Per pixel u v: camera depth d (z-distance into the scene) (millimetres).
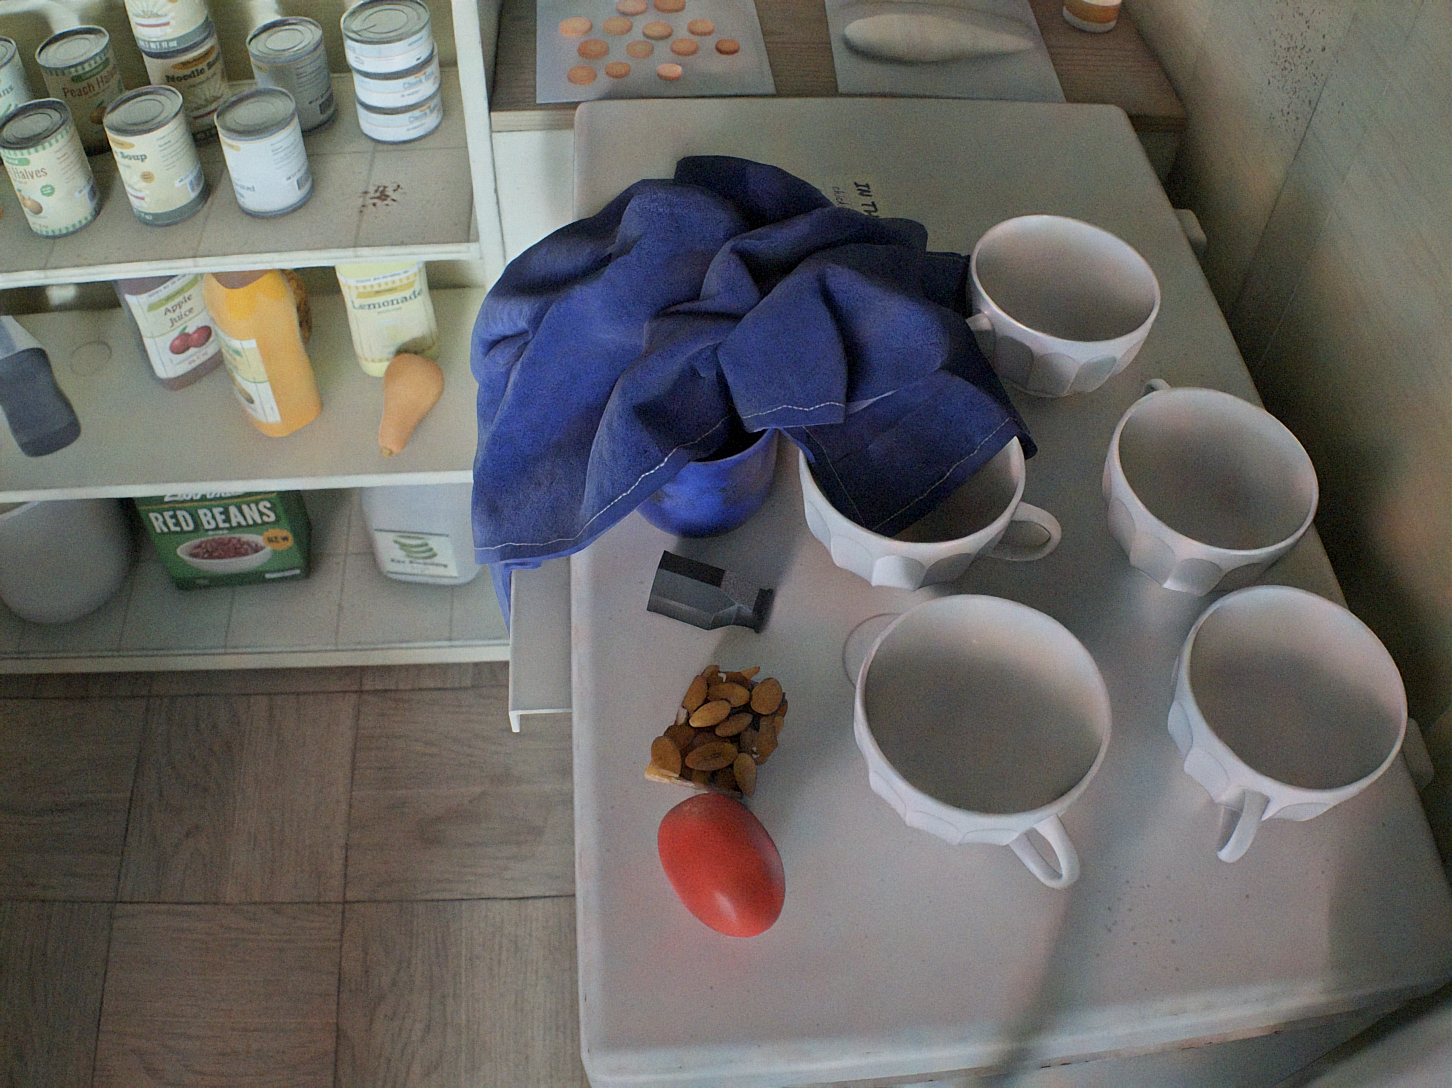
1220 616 632
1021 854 590
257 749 1624
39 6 1174
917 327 696
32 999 1387
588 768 632
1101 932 590
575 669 671
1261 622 646
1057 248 815
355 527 1732
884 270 715
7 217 1122
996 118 992
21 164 1033
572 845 1576
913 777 625
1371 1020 642
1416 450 787
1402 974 582
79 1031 1370
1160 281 882
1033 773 624
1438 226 744
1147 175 960
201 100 1159
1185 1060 647
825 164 939
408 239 1118
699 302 691
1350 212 848
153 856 1519
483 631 1643
